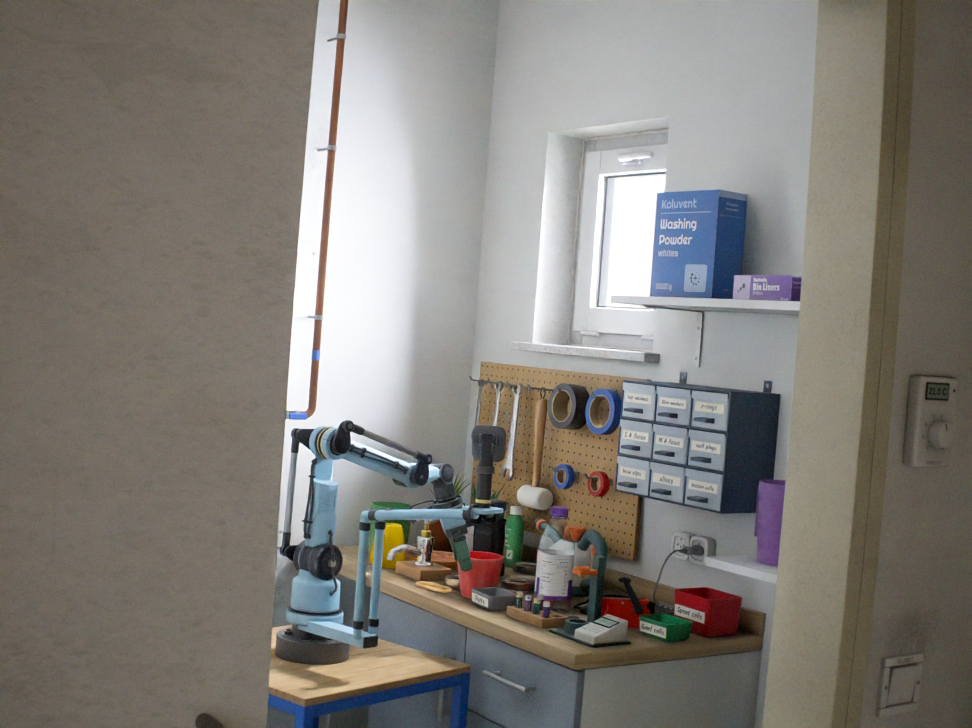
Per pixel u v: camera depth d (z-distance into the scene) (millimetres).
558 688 2690
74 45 1115
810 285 1841
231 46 1194
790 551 1844
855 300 1772
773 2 2997
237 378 1216
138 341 1163
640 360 3247
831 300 1808
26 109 1096
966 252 1865
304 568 2843
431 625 3100
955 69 1835
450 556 3564
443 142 3853
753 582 2959
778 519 2683
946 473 1867
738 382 3037
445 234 3874
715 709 2854
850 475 1763
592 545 3405
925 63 1798
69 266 1125
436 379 3884
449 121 3860
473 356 3945
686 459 2945
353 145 3697
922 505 1841
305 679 2672
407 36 3769
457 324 3913
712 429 2888
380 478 3801
